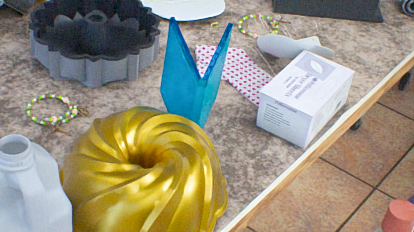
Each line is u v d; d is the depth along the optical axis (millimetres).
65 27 1425
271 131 1246
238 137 1231
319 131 1265
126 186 982
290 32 1504
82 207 1007
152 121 1084
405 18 1596
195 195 1013
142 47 1295
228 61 1389
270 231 2304
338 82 1261
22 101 1247
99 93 1285
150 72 1348
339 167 2572
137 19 1436
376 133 2738
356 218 2386
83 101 1263
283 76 1258
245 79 1352
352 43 1495
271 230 2308
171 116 1093
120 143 1058
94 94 1281
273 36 1319
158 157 1069
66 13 1430
